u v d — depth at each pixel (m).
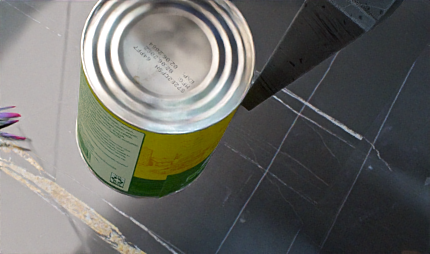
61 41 0.623
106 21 0.367
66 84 0.611
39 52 0.620
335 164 0.590
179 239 0.574
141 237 0.575
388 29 0.624
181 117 0.357
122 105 0.355
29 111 0.605
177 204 0.582
